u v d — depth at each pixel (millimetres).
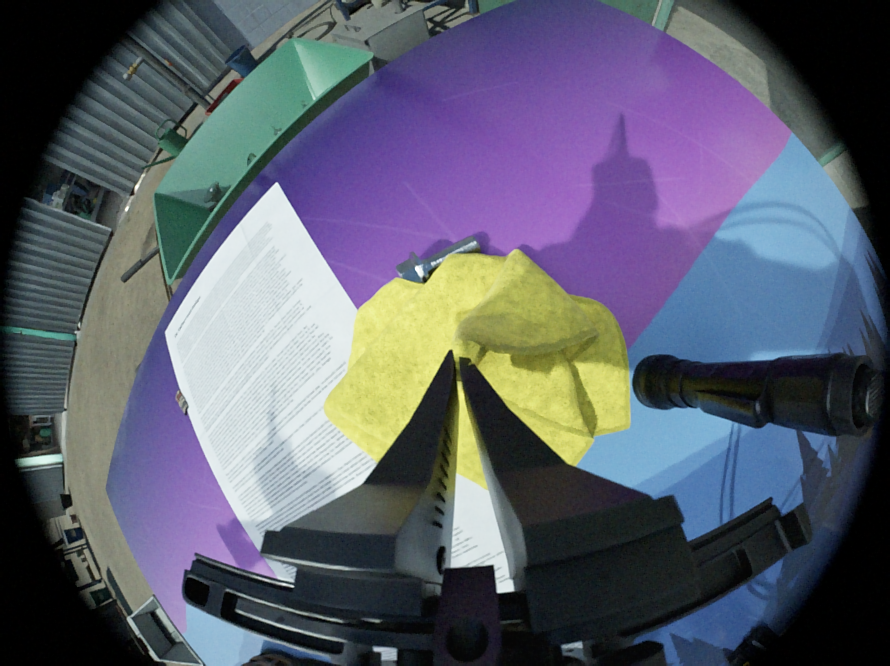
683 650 114
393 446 68
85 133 992
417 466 61
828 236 117
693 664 105
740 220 148
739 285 147
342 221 217
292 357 214
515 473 55
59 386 2130
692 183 160
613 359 164
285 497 205
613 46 182
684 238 160
